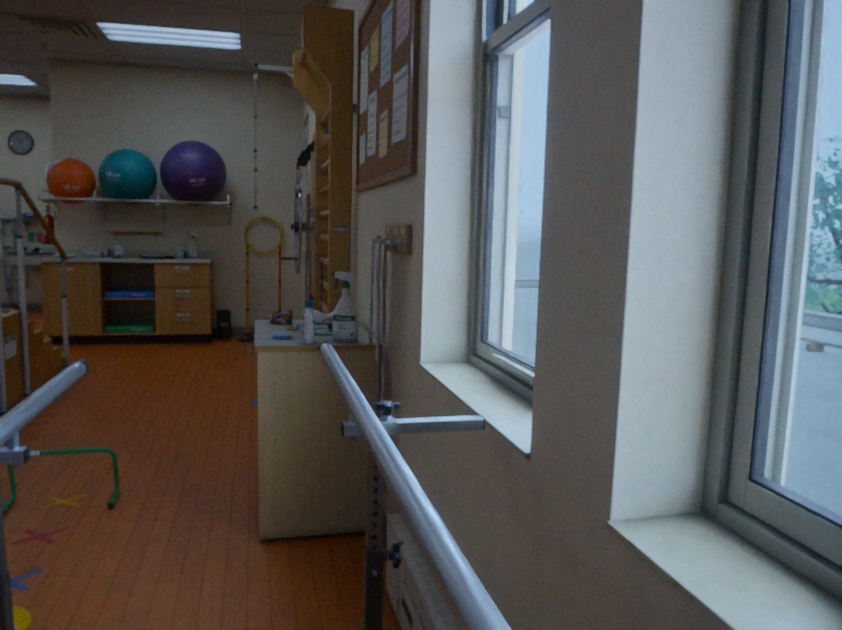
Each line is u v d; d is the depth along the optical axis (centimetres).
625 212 91.6
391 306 251.6
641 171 90.0
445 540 70.7
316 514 263.7
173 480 319.7
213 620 206.7
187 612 210.4
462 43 197.8
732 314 92.8
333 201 337.6
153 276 711.9
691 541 89.5
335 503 265.0
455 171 202.3
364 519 268.8
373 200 289.3
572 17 106.4
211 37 578.4
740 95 90.7
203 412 437.5
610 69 95.1
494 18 195.6
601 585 98.2
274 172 730.9
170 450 362.0
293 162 734.4
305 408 257.1
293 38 578.8
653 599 85.1
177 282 672.0
